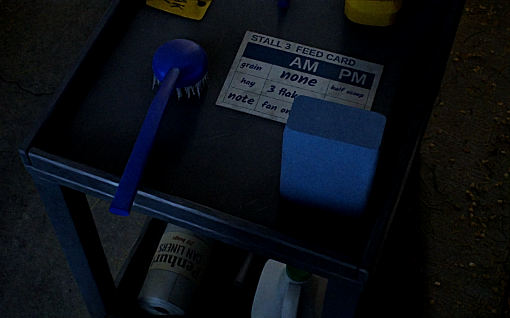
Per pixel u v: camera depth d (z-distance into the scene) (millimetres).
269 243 1019
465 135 2087
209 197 1076
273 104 1150
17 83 2161
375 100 1158
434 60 1151
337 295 1073
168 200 1034
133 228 1945
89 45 1161
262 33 1219
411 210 1970
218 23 1229
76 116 1141
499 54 2222
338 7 1246
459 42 2237
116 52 1199
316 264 1018
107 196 1082
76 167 1058
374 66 1186
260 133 1128
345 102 1153
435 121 2108
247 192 1080
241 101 1153
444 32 1177
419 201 1988
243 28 1224
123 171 1096
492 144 2073
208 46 1206
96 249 1334
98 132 1127
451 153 2059
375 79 1174
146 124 1050
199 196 1077
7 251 1913
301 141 947
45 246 1920
